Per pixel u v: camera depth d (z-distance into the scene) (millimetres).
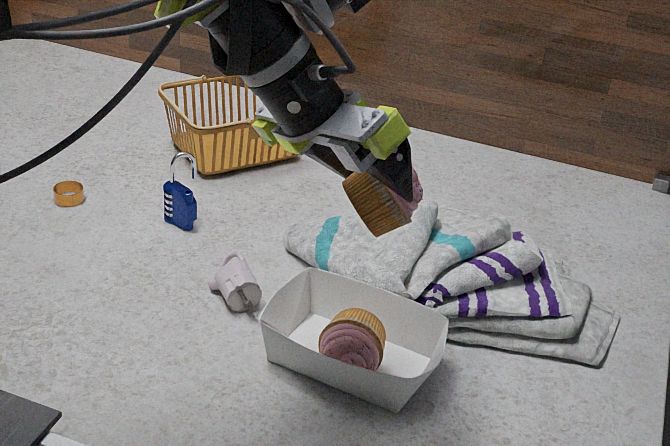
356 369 776
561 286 946
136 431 755
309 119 650
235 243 1003
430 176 1168
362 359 793
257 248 998
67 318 872
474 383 839
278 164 1163
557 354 869
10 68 1348
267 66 626
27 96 1273
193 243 996
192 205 999
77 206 1041
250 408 788
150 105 1279
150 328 869
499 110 1225
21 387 788
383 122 612
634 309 957
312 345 866
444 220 965
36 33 501
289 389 812
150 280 933
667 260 1043
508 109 1219
